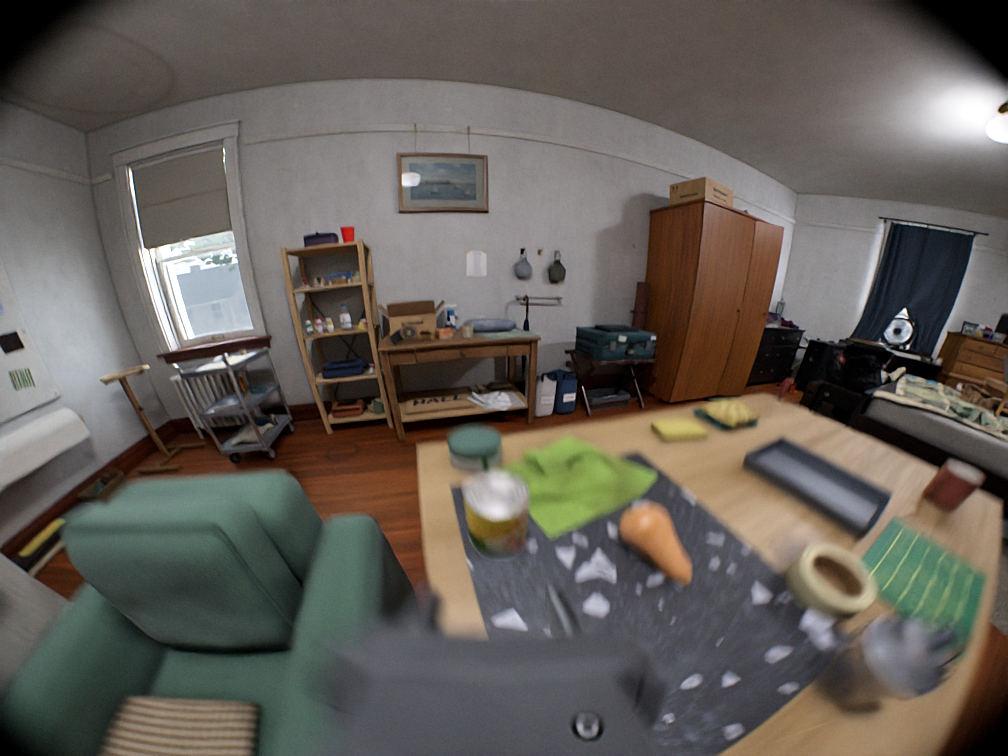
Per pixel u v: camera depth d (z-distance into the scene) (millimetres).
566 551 331
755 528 325
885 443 1113
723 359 2234
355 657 63
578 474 455
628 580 281
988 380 845
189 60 528
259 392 1629
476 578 296
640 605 248
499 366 2393
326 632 303
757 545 296
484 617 248
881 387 1329
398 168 1449
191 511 285
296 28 575
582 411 2276
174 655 279
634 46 804
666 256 1973
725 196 1592
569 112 1464
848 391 1573
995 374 1067
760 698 128
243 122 1018
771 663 155
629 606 249
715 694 144
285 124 1115
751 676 150
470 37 821
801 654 152
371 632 78
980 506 212
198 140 966
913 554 199
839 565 215
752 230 1663
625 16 609
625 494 418
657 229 1969
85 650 162
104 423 1166
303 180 1350
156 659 264
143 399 1527
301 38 646
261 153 1170
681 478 455
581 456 513
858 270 2073
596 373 2675
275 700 267
